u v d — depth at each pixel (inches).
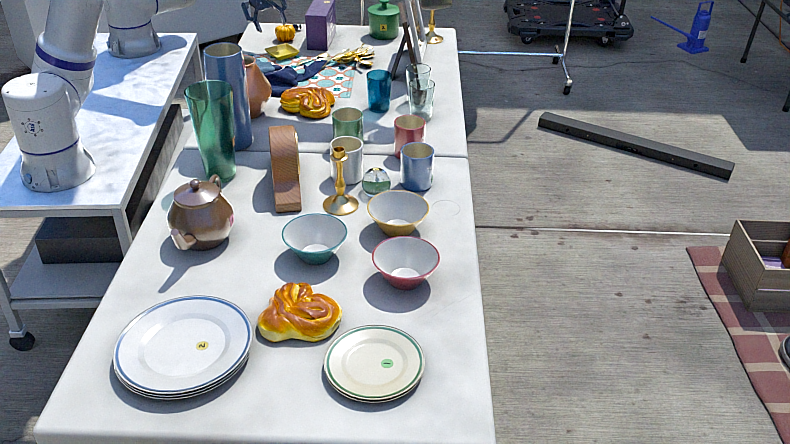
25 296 85.66
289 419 46.62
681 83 156.85
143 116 94.20
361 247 61.27
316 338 51.98
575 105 147.46
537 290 101.13
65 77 80.00
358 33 100.02
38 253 92.21
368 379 48.86
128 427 45.90
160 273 58.08
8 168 83.44
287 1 194.31
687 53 170.30
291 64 91.14
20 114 74.88
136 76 103.92
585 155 131.34
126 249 81.68
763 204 119.49
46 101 74.93
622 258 107.27
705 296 100.73
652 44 174.39
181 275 57.93
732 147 134.64
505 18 186.83
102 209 78.43
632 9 193.94
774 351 91.98
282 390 48.55
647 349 92.30
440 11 190.16
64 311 96.07
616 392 86.47
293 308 52.47
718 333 94.86
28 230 110.28
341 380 48.50
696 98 151.03
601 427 82.27
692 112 145.85
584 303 99.12
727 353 91.97
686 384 87.67
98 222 91.14
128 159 85.50
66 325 93.96
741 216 116.58
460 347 52.05
